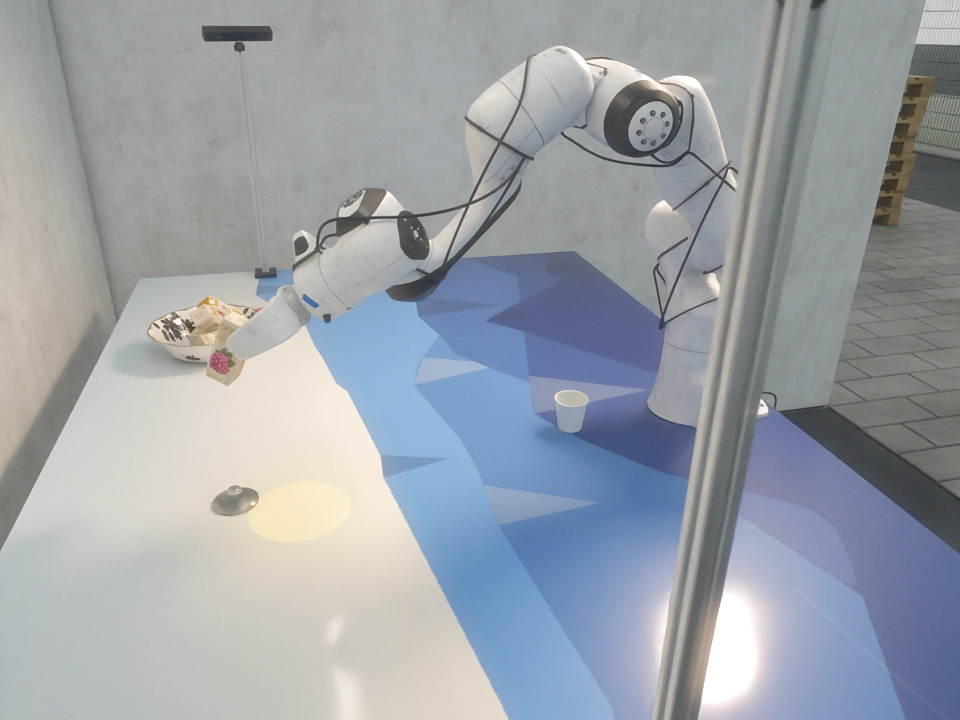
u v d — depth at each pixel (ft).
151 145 7.093
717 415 1.154
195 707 2.599
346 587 3.148
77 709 2.588
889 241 18.730
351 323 5.845
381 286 3.194
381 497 3.738
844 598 3.119
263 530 3.490
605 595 3.120
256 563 3.280
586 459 4.078
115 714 2.570
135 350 5.337
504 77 3.294
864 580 3.221
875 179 9.330
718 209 3.809
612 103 3.256
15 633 2.901
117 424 4.376
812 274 9.698
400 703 2.621
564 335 5.666
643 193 8.603
